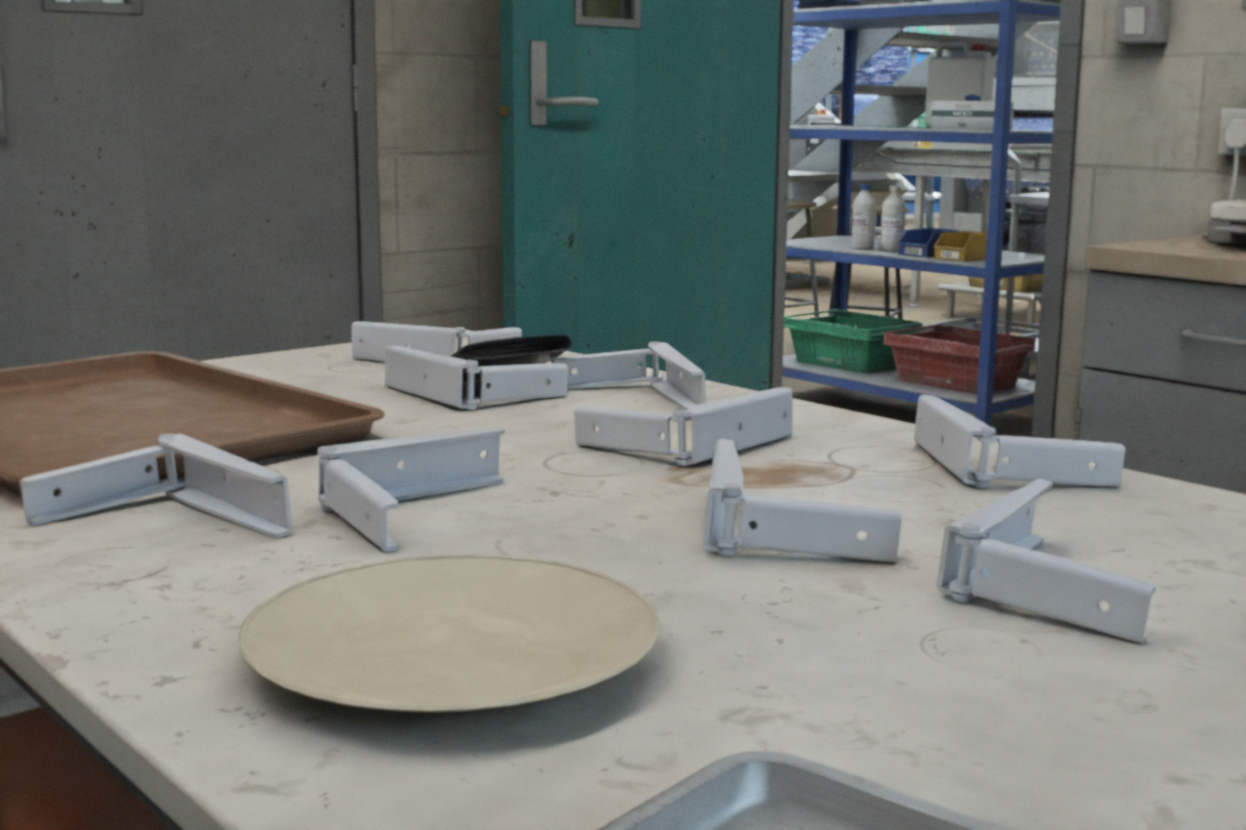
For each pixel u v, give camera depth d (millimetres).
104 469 896
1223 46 2593
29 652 662
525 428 1139
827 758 559
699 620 711
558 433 1122
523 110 2942
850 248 4561
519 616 704
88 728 607
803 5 4553
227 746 564
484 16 3189
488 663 643
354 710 600
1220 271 2194
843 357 4669
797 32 10082
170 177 2758
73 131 2612
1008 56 3929
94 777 1152
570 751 564
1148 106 2727
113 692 615
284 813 511
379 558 805
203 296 2850
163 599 734
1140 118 2743
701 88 3279
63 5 2554
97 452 1036
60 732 1226
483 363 1247
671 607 730
